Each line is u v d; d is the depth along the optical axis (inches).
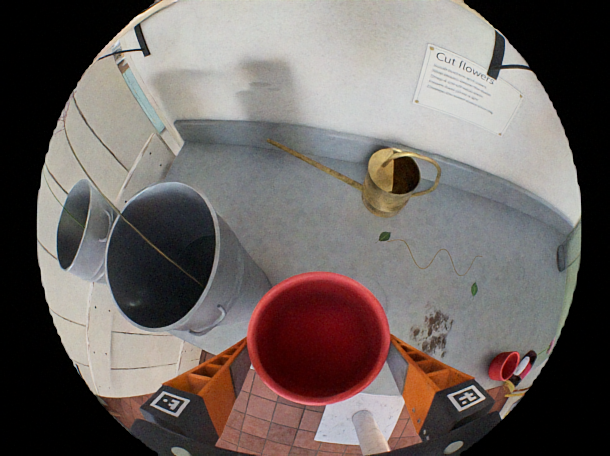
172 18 10.58
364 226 22.42
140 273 10.88
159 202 10.61
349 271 21.08
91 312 17.46
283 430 42.17
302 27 12.44
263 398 45.65
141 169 24.18
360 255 21.51
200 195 9.08
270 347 6.60
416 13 8.81
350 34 12.29
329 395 4.53
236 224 23.22
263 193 24.21
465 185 22.26
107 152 18.48
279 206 23.60
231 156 26.17
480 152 18.16
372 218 22.65
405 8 8.76
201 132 25.32
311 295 7.01
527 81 7.83
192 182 25.35
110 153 19.05
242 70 17.10
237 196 24.28
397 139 20.91
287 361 7.11
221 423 2.90
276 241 22.40
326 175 24.51
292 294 6.37
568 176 11.62
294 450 39.52
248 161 25.73
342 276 5.62
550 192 16.63
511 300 18.44
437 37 10.02
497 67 8.89
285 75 17.11
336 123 21.24
